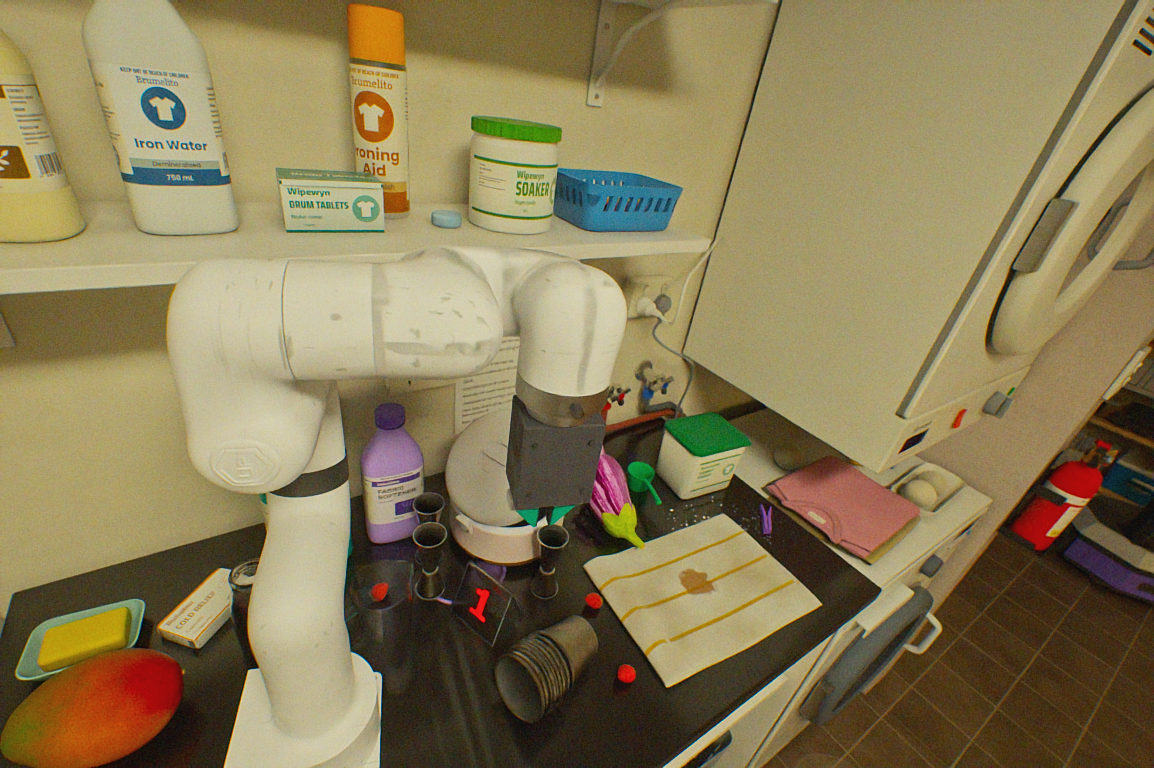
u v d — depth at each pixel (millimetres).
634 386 1218
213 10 524
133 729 520
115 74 405
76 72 494
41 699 509
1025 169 663
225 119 571
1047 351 1138
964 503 1226
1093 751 1603
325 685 486
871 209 826
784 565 913
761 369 1056
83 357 608
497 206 624
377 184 546
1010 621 2012
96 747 503
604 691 678
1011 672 1812
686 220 1040
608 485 915
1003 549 2376
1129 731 1677
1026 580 2220
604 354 367
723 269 1091
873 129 802
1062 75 620
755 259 1021
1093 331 1072
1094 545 2213
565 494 447
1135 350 1026
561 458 423
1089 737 1641
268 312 294
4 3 451
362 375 334
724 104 945
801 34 868
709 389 1408
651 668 714
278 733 520
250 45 552
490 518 754
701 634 762
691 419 1058
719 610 805
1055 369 1132
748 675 723
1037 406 1170
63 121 505
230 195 495
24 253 400
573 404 380
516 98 734
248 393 318
